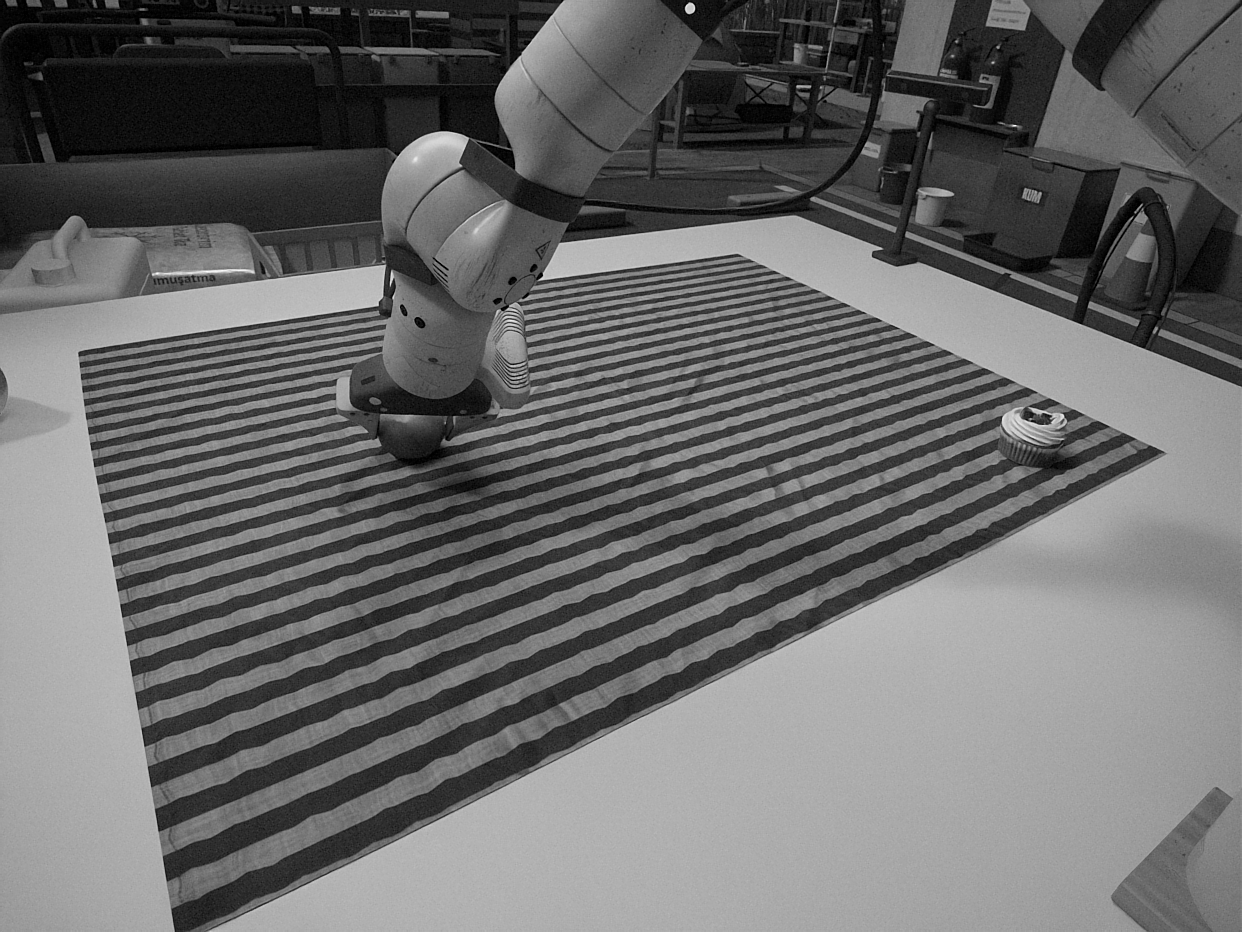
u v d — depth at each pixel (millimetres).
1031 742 519
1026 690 558
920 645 590
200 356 910
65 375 852
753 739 507
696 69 6334
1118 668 583
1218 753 521
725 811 461
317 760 469
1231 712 553
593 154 416
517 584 616
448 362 555
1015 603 639
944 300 1265
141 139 2121
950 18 5287
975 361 1061
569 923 400
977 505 757
